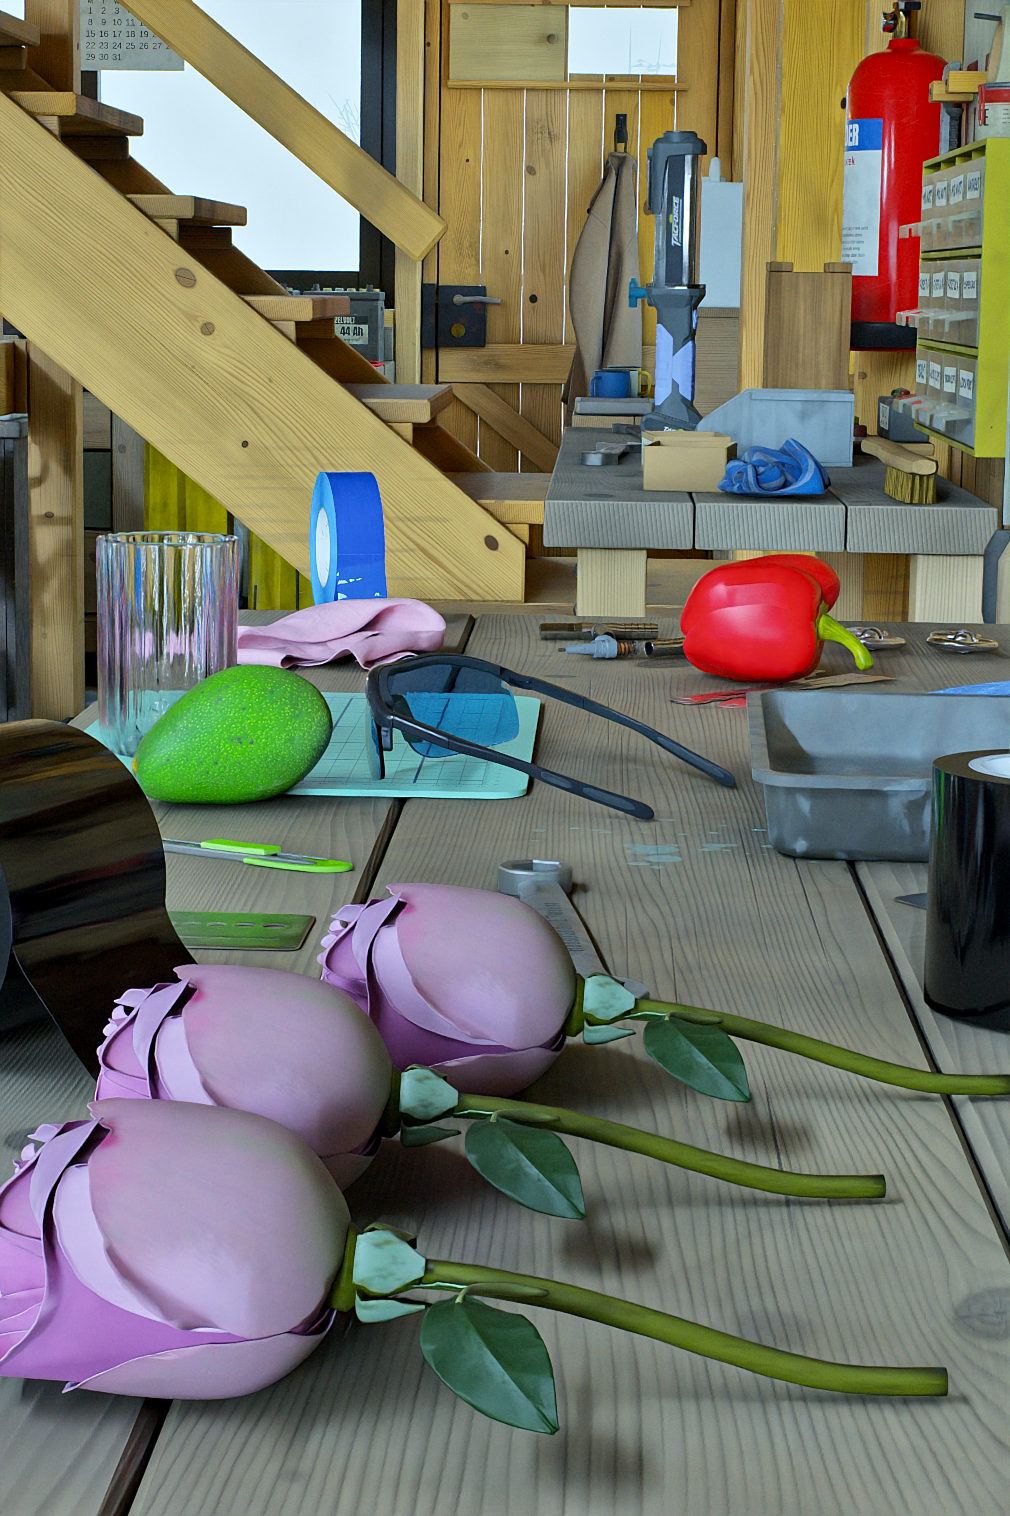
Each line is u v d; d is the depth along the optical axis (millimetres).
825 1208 715
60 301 5068
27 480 6278
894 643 1777
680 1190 727
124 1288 550
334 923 812
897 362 3994
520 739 1418
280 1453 560
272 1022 683
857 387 4015
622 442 3392
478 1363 542
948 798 894
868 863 1143
